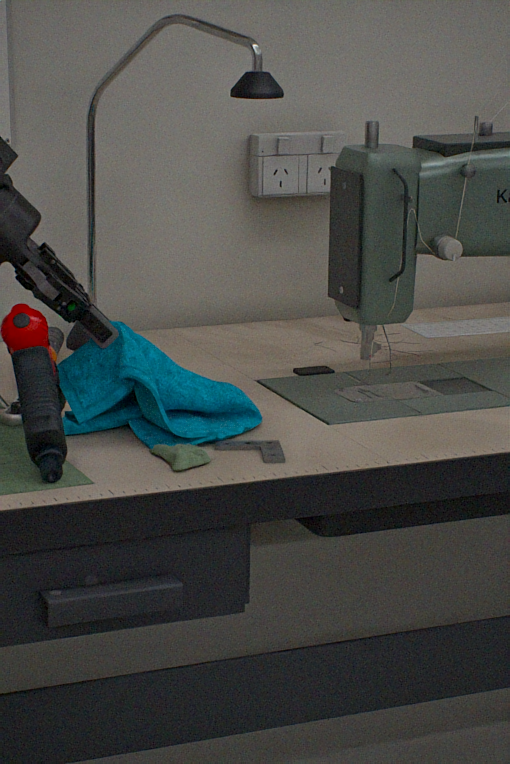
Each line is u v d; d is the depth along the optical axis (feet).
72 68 6.665
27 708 6.175
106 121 6.764
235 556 5.224
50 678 7.225
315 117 7.094
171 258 6.998
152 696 6.354
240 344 6.770
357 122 7.170
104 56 6.701
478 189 5.899
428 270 7.457
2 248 5.297
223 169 6.994
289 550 7.516
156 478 5.151
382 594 7.748
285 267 7.198
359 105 7.156
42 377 5.200
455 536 7.824
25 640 5.026
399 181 5.803
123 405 5.722
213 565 5.202
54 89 6.657
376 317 5.908
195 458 5.251
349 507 5.281
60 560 5.010
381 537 7.677
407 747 7.991
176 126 6.877
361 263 5.854
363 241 5.831
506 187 5.933
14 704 6.152
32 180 6.707
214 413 5.703
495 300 7.618
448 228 5.901
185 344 6.757
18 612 4.998
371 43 7.112
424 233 5.880
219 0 6.824
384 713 7.900
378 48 7.129
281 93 5.874
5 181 5.299
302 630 7.634
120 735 6.341
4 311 6.785
